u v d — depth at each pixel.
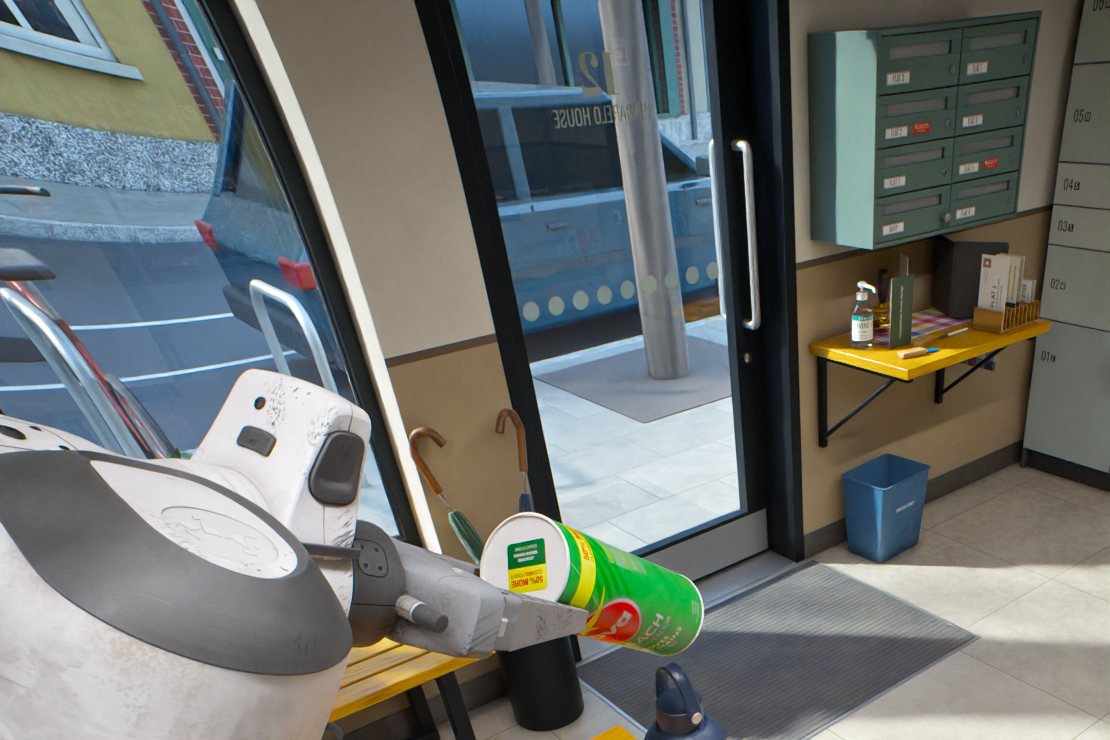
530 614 0.501
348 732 2.570
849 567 3.449
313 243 2.125
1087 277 3.489
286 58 1.873
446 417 2.361
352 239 2.046
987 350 2.991
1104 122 3.210
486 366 2.371
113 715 0.263
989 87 2.733
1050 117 3.340
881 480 3.537
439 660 2.201
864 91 2.495
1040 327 3.123
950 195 2.822
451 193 2.137
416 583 0.445
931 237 3.211
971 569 3.395
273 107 1.998
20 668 0.259
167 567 0.264
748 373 3.124
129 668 0.258
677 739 0.786
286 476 0.376
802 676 2.877
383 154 2.020
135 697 0.262
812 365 3.109
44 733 0.263
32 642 0.257
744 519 3.409
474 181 2.156
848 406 3.309
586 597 0.567
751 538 3.476
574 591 0.554
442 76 2.034
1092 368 3.636
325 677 0.301
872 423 3.432
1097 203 3.340
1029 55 2.786
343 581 0.400
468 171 2.139
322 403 0.379
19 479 0.277
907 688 2.809
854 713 2.718
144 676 0.260
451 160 2.109
